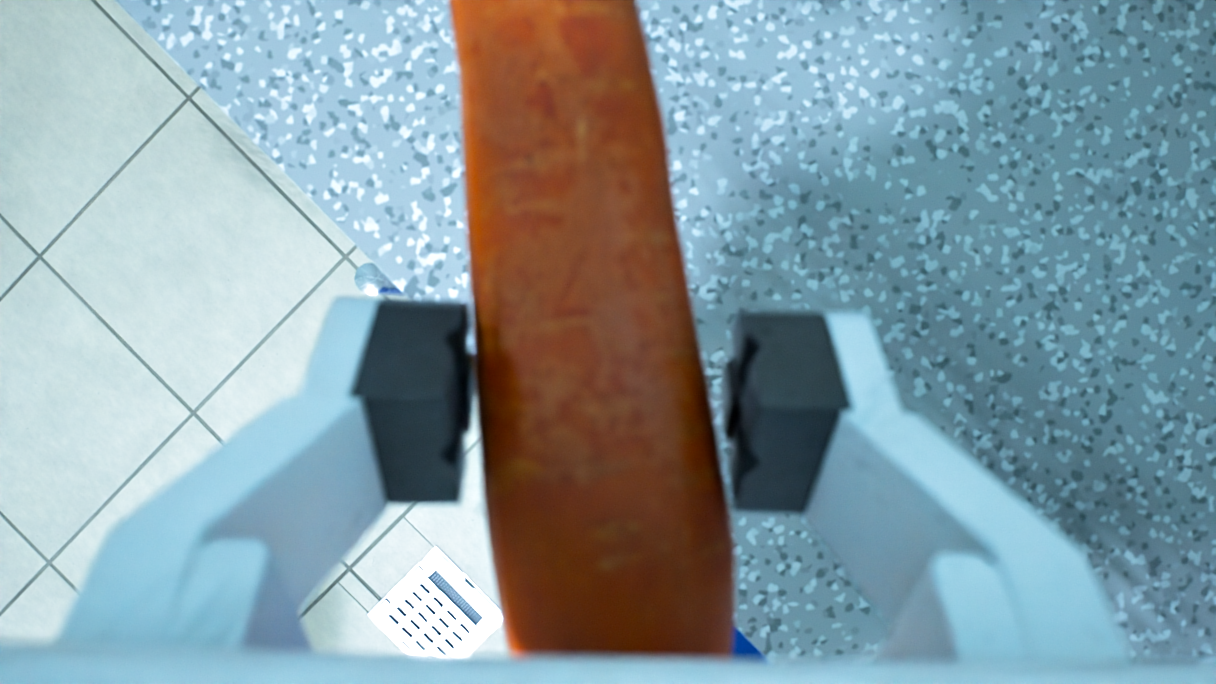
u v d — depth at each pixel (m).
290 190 1.117
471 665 0.054
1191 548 0.241
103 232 1.123
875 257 0.238
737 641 1.126
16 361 1.133
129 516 0.069
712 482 0.093
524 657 0.056
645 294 0.089
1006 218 0.237
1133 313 0.238
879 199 0.237
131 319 1.129
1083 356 0.239
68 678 0.052
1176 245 0.237
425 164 0.238
